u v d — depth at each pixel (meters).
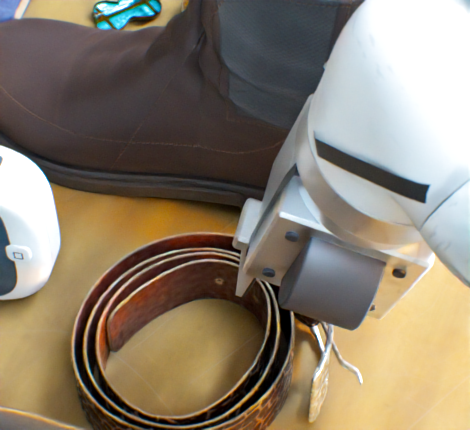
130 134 0.687
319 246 0.504
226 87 0.632
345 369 0.647
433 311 0.671
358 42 0.413
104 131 0.692
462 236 0.408
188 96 0.656
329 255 0.504
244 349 0.656
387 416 0.628
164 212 0.719
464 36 0.399
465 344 0.656
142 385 0.641
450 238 0.412
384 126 0.415
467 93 0.397
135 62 0.676
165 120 0.672
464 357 0.651
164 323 0.667
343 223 0.476
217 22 0.607
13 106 0.720
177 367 0.648
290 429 0.623
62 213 0.719
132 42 0.699
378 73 0.408
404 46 0.401
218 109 0.652
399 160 0.416
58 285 0.684
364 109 0.420
